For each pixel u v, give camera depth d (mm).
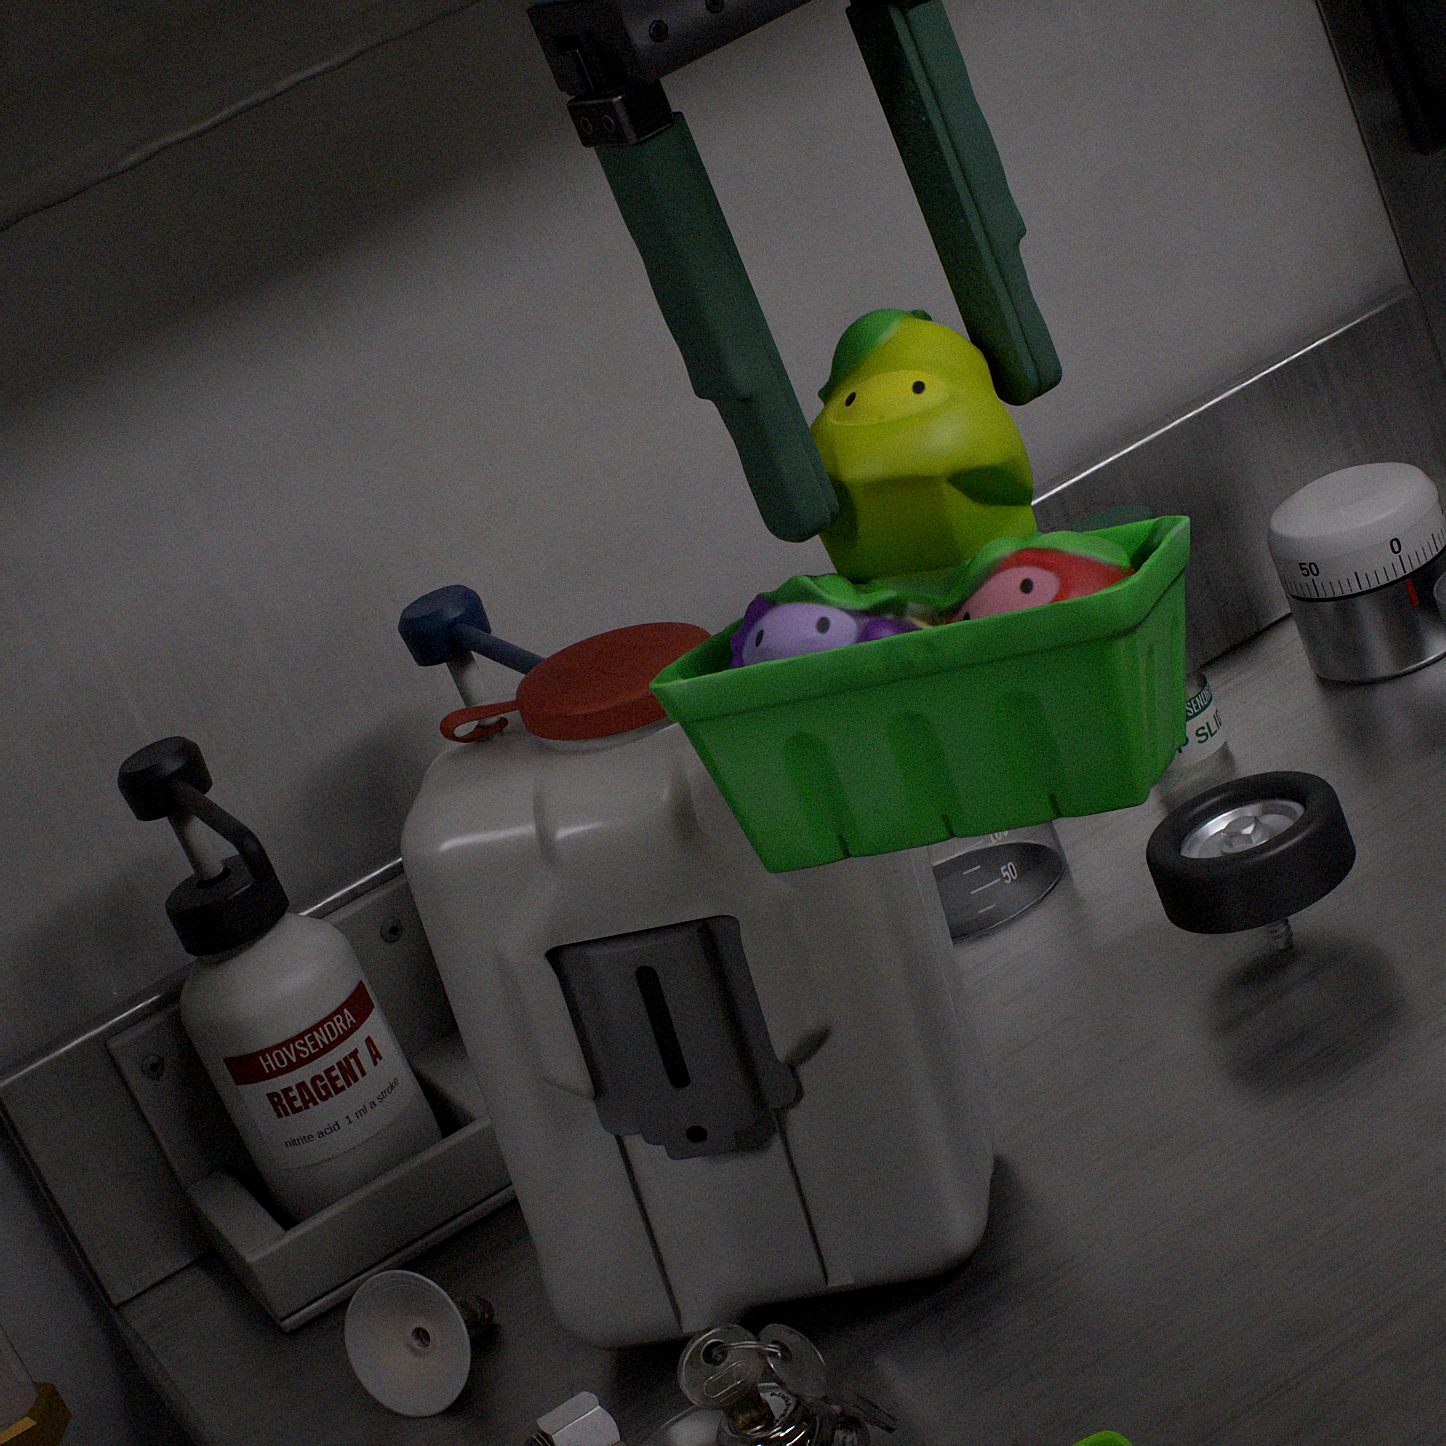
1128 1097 924
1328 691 1120
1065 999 993
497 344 1058
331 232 1028
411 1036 1067
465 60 1036
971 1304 858
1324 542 1092
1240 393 1165
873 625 715
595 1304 876
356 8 1017
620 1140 857
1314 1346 780
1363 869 993
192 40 997
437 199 1041
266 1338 993
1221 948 983
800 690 699
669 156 679
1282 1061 909
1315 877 933
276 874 1060
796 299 1100
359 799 1067
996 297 730
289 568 1043
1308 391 1178
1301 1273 811
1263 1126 881
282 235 1021
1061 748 691
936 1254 858
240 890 979
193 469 1023
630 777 813
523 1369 917
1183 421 1158
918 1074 841
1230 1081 910
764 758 711
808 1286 868
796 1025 825
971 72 1112
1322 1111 876
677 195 681
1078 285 1145
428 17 1025
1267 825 957
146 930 1045
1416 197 1196
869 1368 849
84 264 996
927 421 712
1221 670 1172
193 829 982
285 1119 991
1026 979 1015
